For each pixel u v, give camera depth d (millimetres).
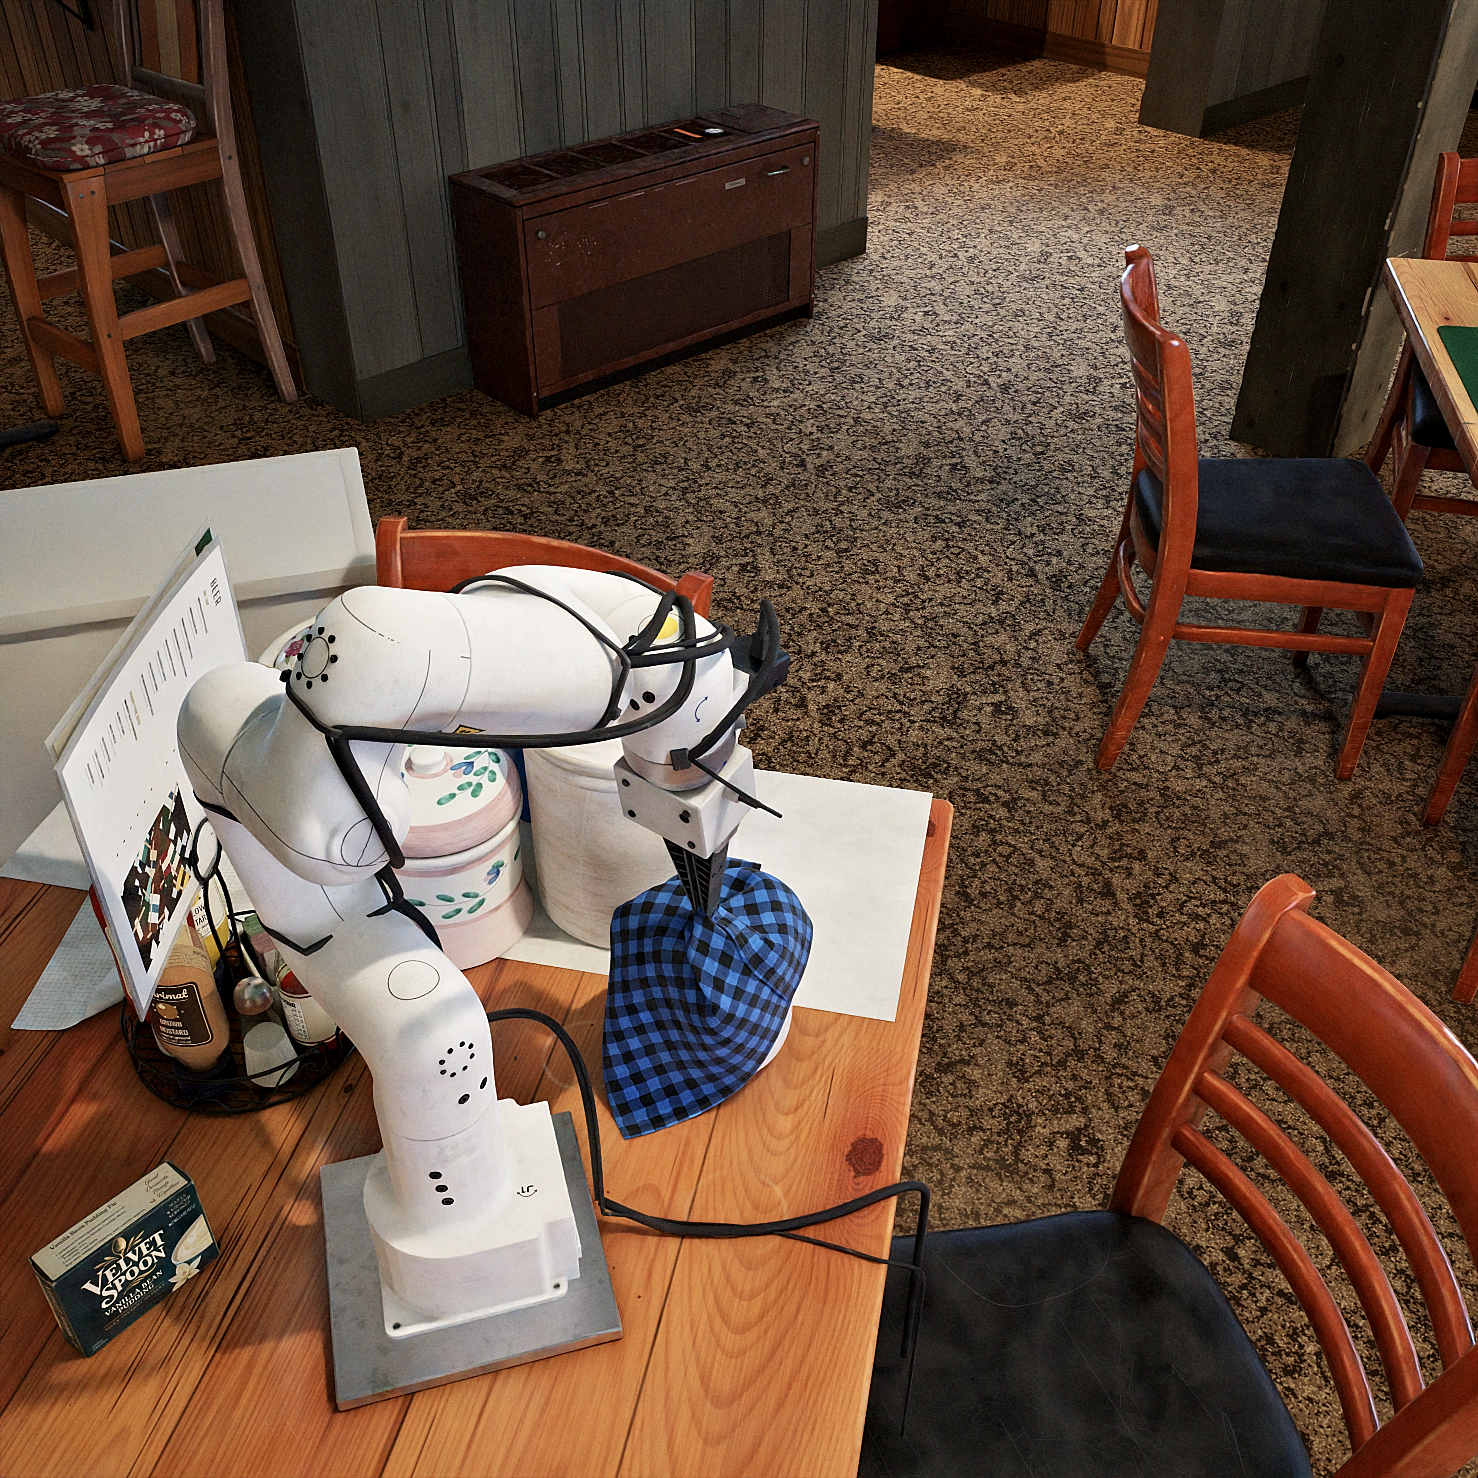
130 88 3675
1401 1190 1174
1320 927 1245
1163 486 2433
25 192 3511
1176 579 2523
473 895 1281
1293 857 2562
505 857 1291
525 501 3594
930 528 3489
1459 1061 1130
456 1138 953
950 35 7589
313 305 3864
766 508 3567
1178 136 6142
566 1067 1233
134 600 1810
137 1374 1017
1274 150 5981
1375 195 3339
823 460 3771
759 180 4124
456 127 3736
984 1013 2275
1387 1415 1766
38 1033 1262
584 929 1335
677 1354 1029
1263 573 2509
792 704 2923
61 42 4376
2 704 1860
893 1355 1322
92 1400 1002
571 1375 1016
